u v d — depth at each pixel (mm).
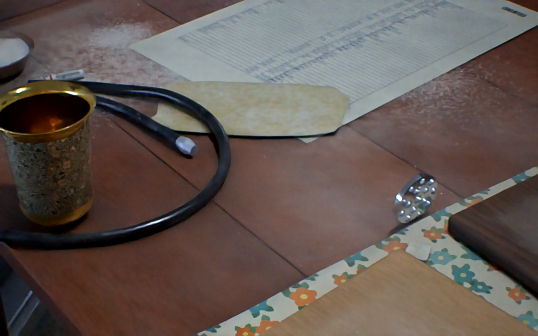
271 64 1132
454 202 907
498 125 1012
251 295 816
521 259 810
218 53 1159
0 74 1111
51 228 901
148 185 949
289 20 1223
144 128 1033
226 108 1048
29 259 866
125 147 1005
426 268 808
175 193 937
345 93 1072
